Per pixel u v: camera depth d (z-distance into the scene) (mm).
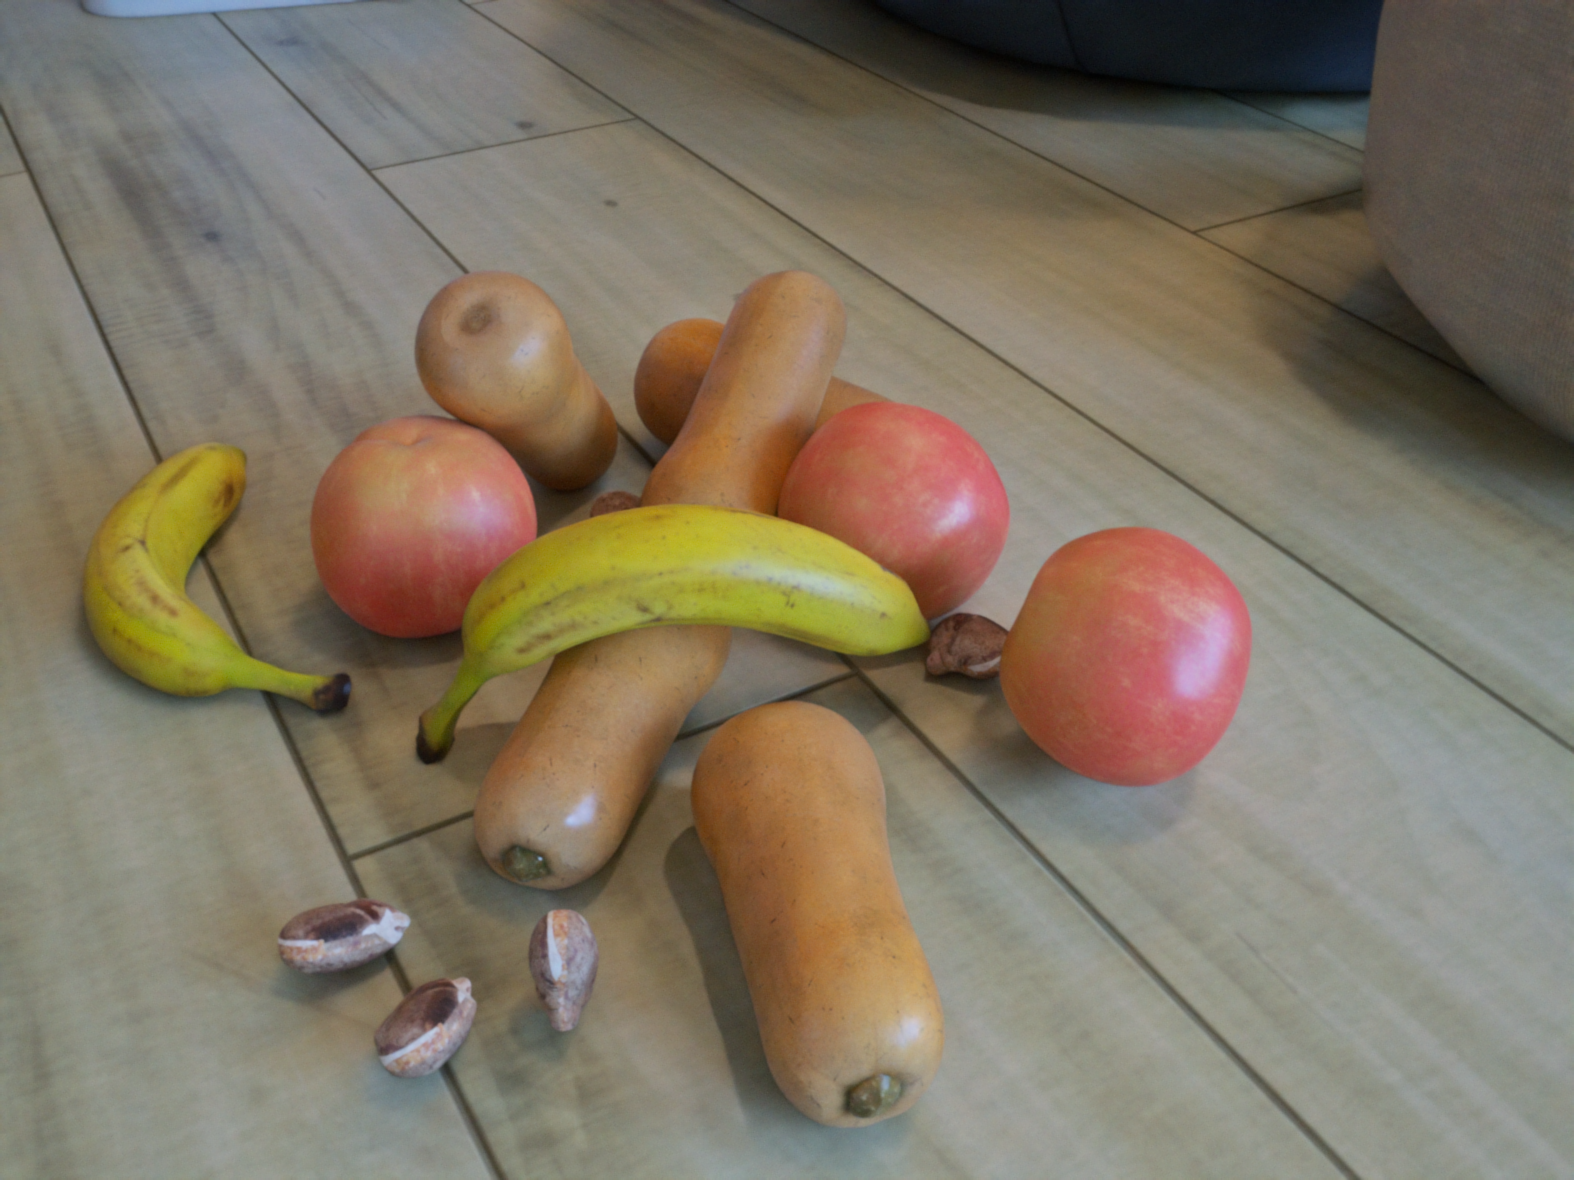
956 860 492
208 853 496
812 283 614
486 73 1149
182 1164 403
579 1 1308
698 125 1051
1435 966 455
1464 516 653
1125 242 887
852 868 422
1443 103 649
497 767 468
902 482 541
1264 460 691
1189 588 474
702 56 1178
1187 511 657
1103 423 718
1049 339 787
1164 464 688
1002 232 899
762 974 410
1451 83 642
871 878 422
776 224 910
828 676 568
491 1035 437
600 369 763
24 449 705
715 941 466
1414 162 680
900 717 549
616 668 492
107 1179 399
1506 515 654
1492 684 562
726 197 944
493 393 560
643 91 1111
